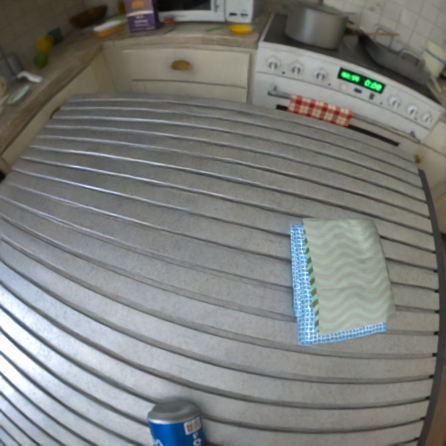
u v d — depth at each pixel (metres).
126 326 0.278
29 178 0.406
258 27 0.700
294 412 0.222
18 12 0.526
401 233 0.343
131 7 0.605
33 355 0.241
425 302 0.280
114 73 0.869
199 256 0.329
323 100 0.719
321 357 0.258
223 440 0.205
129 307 0.291
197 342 0.272
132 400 0.229
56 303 0.286
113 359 0.255
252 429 0.214
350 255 0.308
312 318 0.274
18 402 0.193
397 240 0.340
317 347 0.265
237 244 0.337
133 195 0.378
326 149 0.434
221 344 0.271
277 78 0.701
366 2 0.656
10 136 0.470
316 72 0.622
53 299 0.288
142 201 0.381
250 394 0.238
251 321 0.285
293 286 0.301
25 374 0.228
